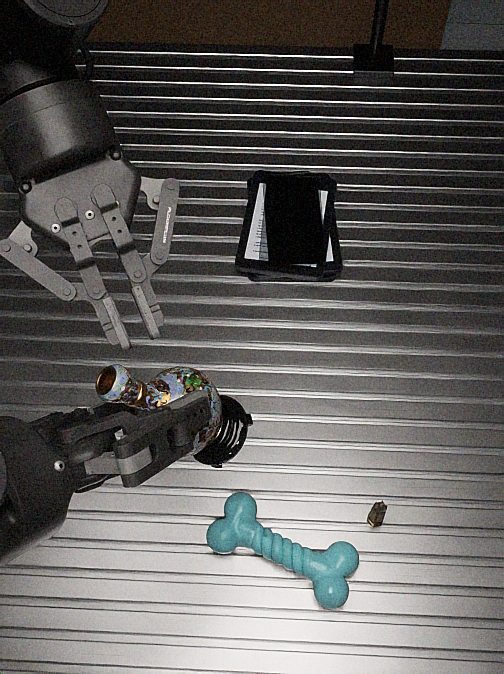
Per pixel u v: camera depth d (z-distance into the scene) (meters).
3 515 0.393
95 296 0.514
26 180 0.509
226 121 1.116
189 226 1.028
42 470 0.409
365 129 1.105
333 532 0.833
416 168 1.069
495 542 0.825
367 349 0.946
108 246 1.015
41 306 0.973
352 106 1.137
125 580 0.812
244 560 0.820
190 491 0.869
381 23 1.092
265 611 0.807
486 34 2.395
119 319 0.517
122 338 0.518
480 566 0.814
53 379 0.924
